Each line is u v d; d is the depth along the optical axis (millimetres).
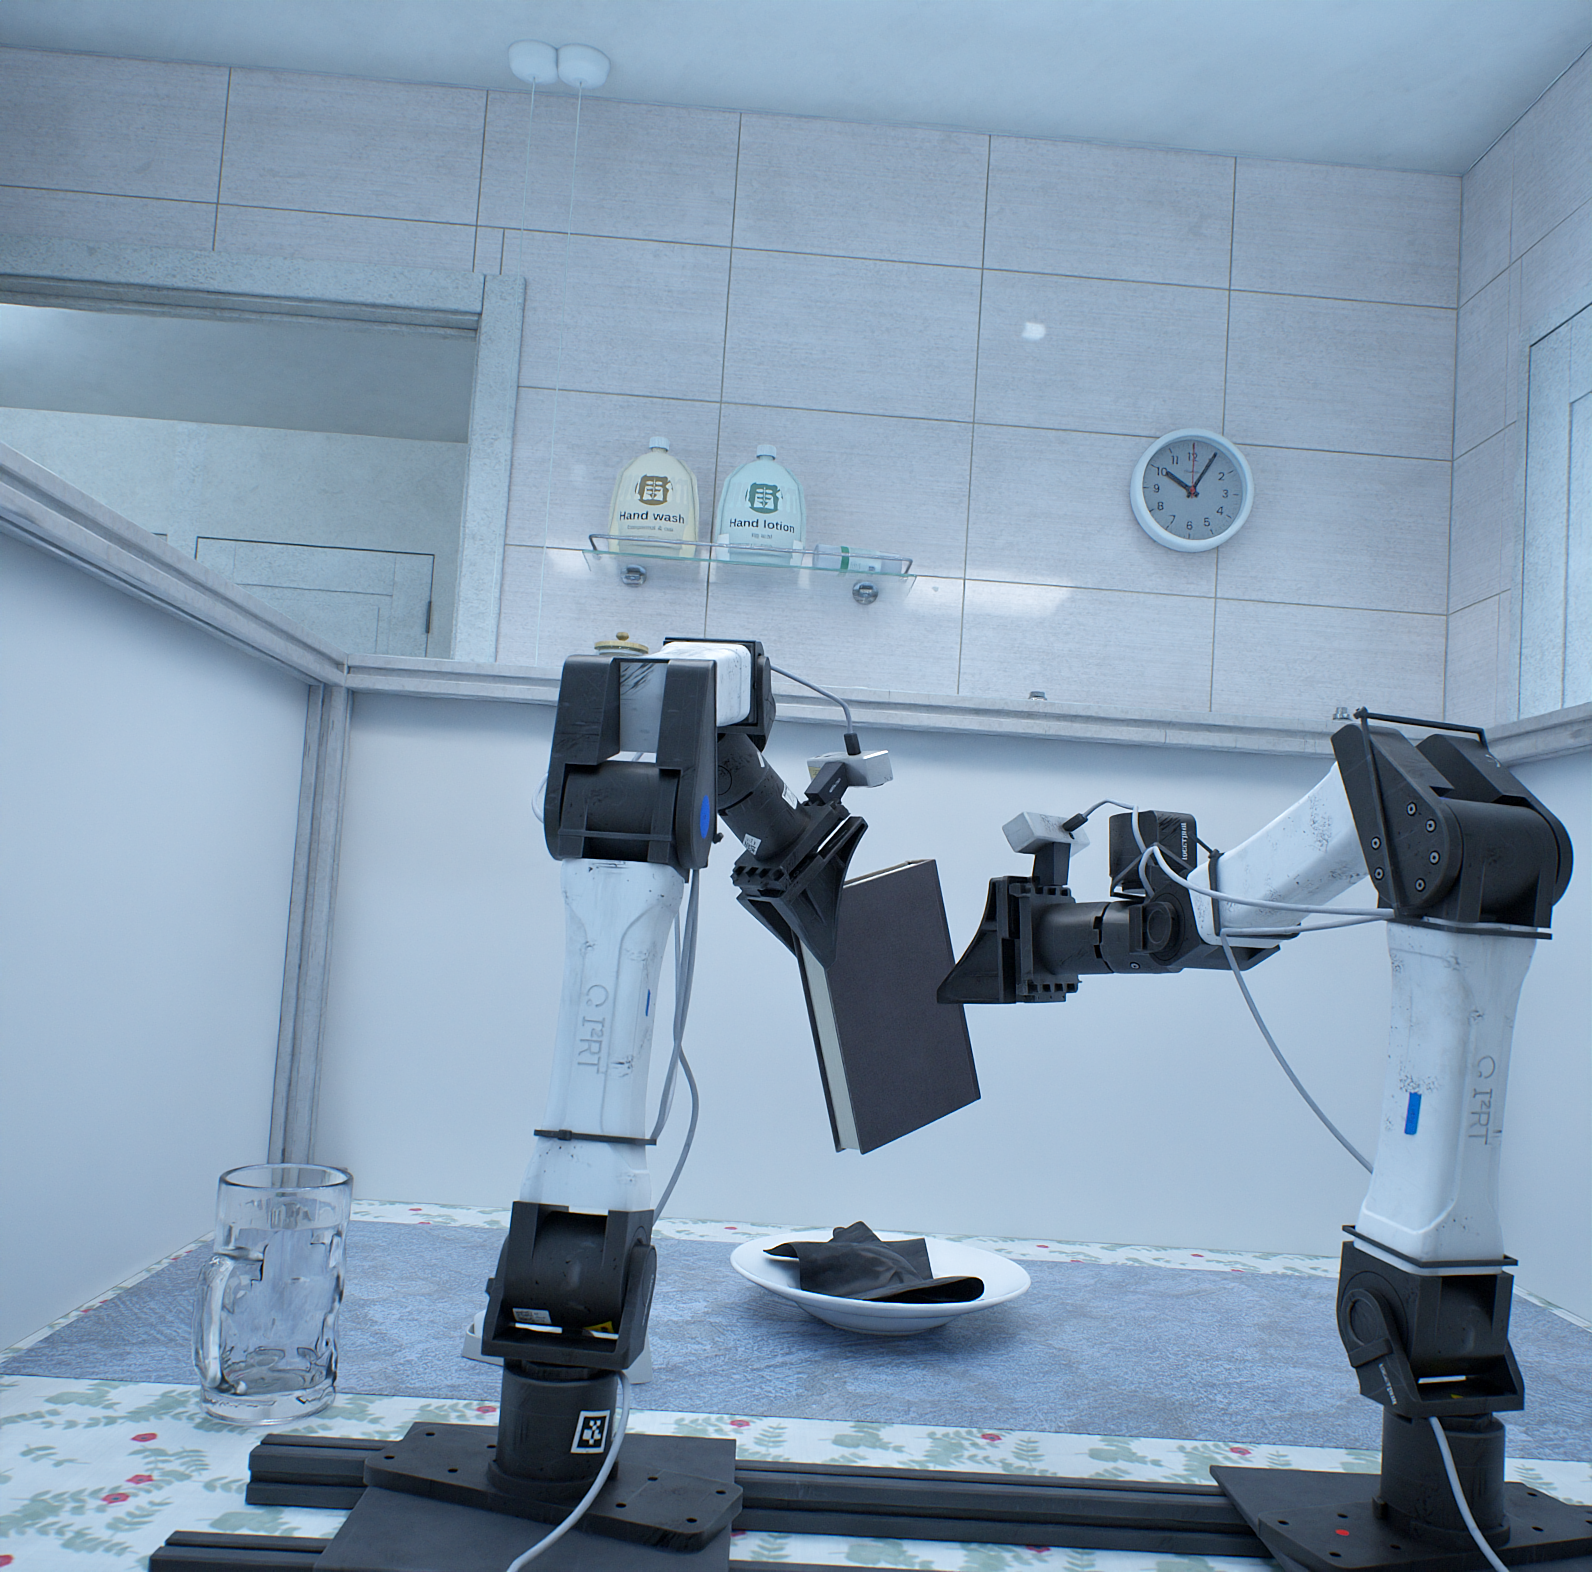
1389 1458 800
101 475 4066
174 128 2267
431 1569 692
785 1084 1687
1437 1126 798
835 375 2293
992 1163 1689
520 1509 756
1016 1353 1227
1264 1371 1221
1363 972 1717
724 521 2180
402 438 4113
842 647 2266
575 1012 825
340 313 2284
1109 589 2294
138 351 3559
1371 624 2310
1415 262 2353
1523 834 801
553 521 2257
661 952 867
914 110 2281
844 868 1165
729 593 2263
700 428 2277
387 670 1673
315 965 1640
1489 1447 777
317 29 2167
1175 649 2292
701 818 862
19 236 2230
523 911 1691
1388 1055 837
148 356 3589
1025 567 2289
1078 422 2308
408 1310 1237
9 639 1015
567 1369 772
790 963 1697
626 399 2275
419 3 2088
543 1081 1679
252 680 1483
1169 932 1023
